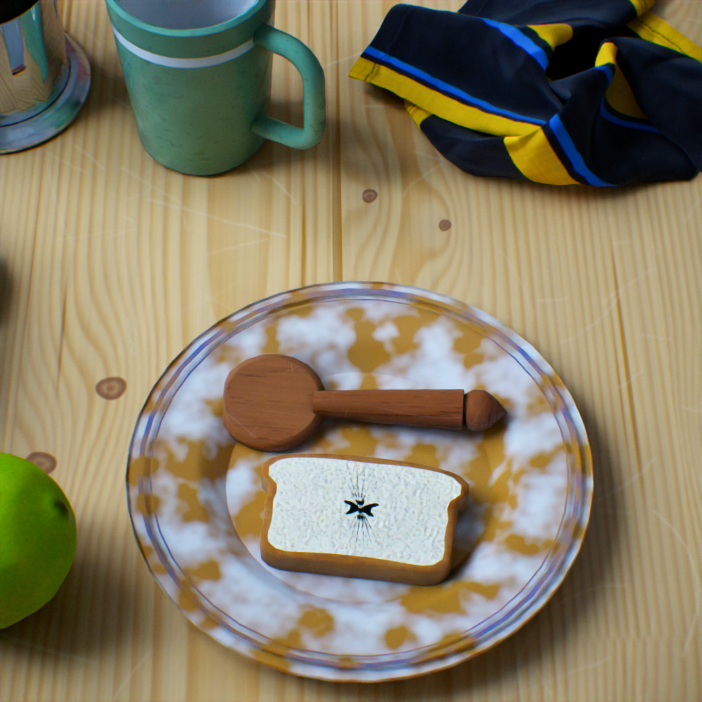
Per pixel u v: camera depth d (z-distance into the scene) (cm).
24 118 86.4
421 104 87.3
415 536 72.7
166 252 83.2
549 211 84.7
